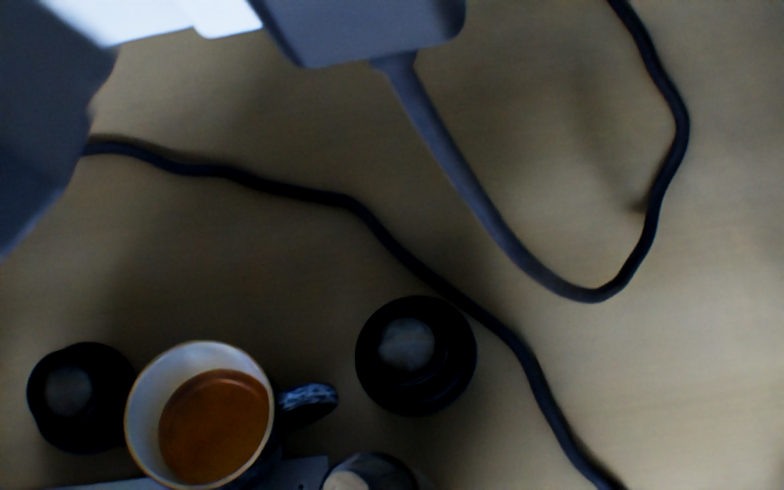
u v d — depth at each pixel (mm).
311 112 619
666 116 581
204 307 603
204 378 565
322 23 229
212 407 559
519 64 603
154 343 604
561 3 607
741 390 542
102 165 635
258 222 609
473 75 606
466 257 583
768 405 537
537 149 590
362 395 576
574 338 563
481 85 604
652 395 549
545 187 584
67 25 74
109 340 609
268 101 625
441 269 584
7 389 614
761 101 574
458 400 566
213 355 555
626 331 559
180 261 612
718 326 551
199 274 608
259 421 553
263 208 610
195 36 644
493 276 578
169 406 563
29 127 66
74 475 595
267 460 528
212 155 624
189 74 638
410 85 273
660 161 576
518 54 604
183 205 620
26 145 65
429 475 560
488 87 603
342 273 594
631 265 536
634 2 599
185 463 552
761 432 535
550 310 569
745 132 571
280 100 624
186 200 620
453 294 574
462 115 602
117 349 607
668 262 563
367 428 572
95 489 588
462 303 572
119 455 593
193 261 611
